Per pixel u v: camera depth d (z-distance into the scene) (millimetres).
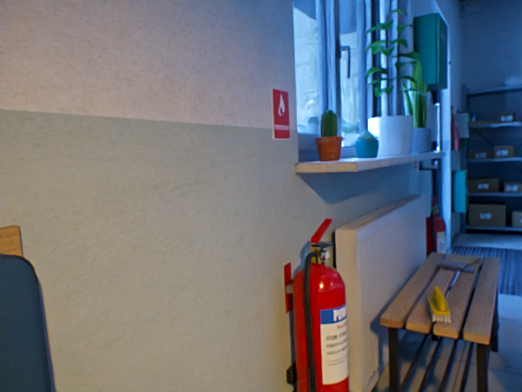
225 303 941
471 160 4667
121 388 696
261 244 1072
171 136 788
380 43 1865
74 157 618
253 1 1029
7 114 537
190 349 842
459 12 4556
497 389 1727
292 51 1210
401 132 1782
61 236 602
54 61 590
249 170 1020
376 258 1585
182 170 814
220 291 924
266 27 1083
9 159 540
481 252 3934
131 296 711
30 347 509
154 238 753
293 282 1147
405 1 2523
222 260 929
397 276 1855
